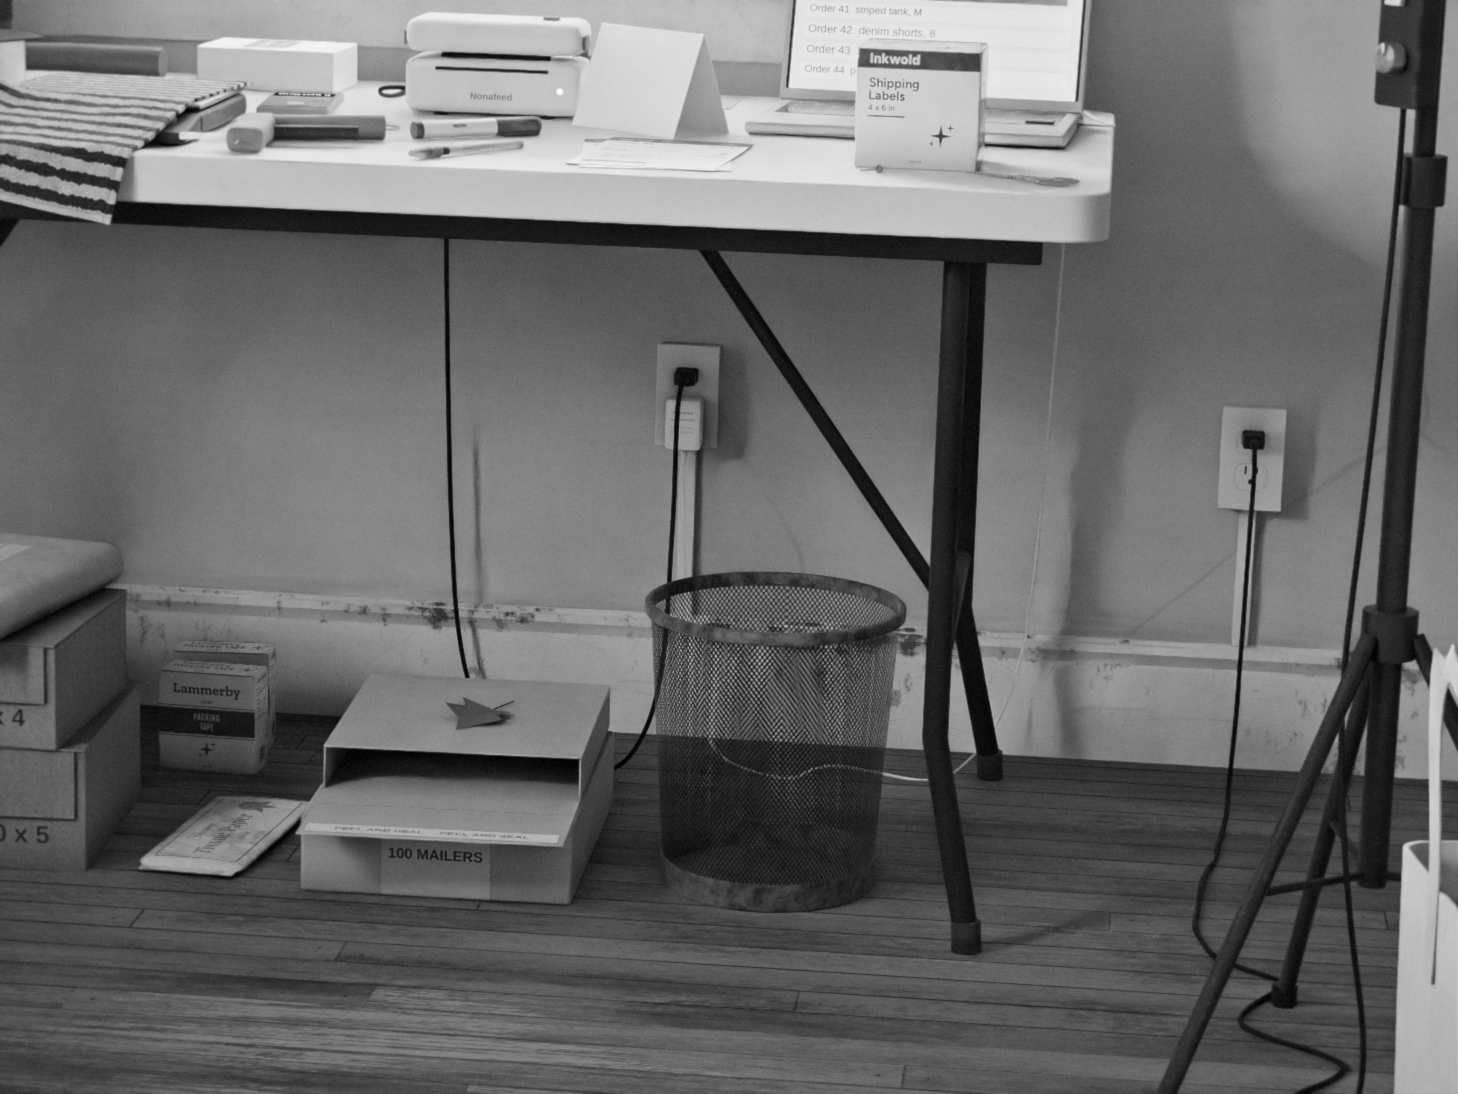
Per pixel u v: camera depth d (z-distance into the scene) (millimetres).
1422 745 4147
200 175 3388
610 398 4173
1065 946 3560
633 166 3392
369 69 4119
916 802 4009
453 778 3755
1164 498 4132
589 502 4203
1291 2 3996
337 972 3428
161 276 4197
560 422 4186
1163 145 4045
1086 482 4137
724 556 4200
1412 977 2725
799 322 4131
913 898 3689
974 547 4019
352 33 4096
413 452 4212
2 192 3390
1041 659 4174
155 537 4267
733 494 4183
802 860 3785
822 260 4113
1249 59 4014
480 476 4210
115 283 4205
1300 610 4144
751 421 4162
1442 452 4087
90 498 4265
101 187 3385
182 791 3969
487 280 4158
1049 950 3547
